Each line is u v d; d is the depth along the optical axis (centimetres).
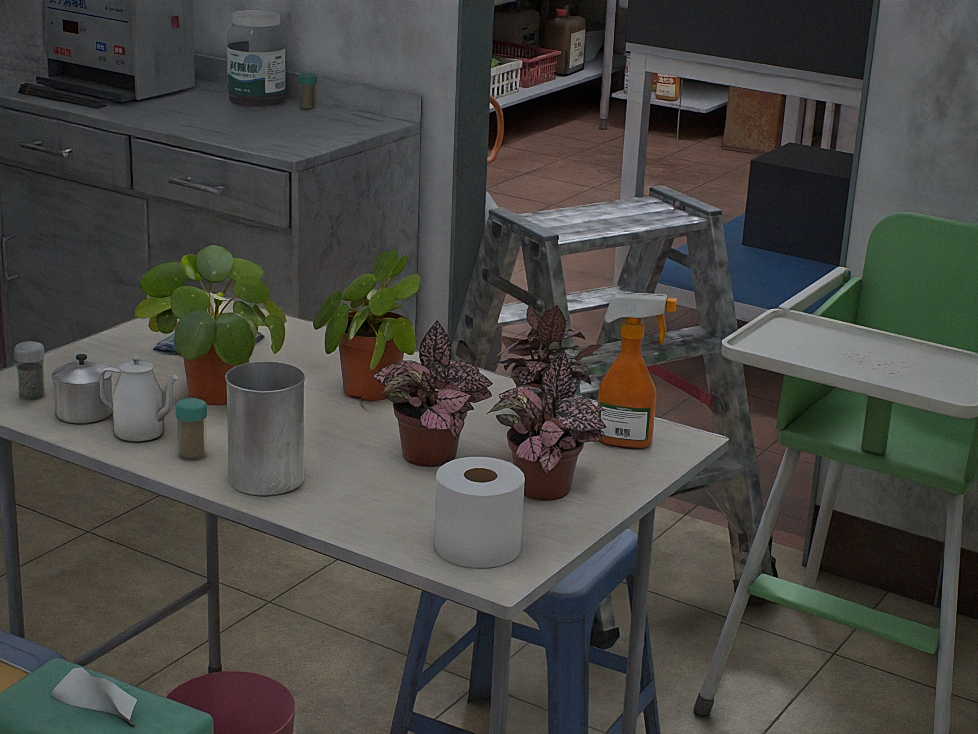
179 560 349.0
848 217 328.7
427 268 389.7
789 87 420.4
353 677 310.5
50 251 392.6
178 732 155.9
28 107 380.1
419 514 215.4
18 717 157.1
